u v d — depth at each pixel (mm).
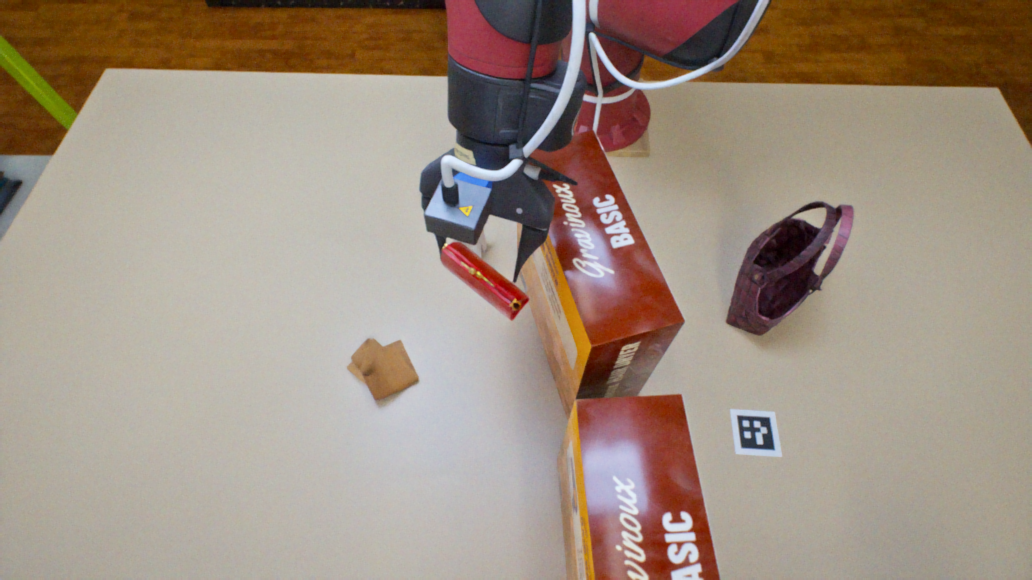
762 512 680
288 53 2378
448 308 822
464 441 725
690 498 427
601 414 460
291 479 702
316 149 982
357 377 753
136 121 1019
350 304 827
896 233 884
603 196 575
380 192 933
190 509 685
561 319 597
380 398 734
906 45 2378
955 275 845
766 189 931
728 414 740
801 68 2310
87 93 2261
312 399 754
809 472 703
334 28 2460
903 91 1045
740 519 676
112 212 915
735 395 753
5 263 867
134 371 776
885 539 664
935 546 660
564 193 577
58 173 957
